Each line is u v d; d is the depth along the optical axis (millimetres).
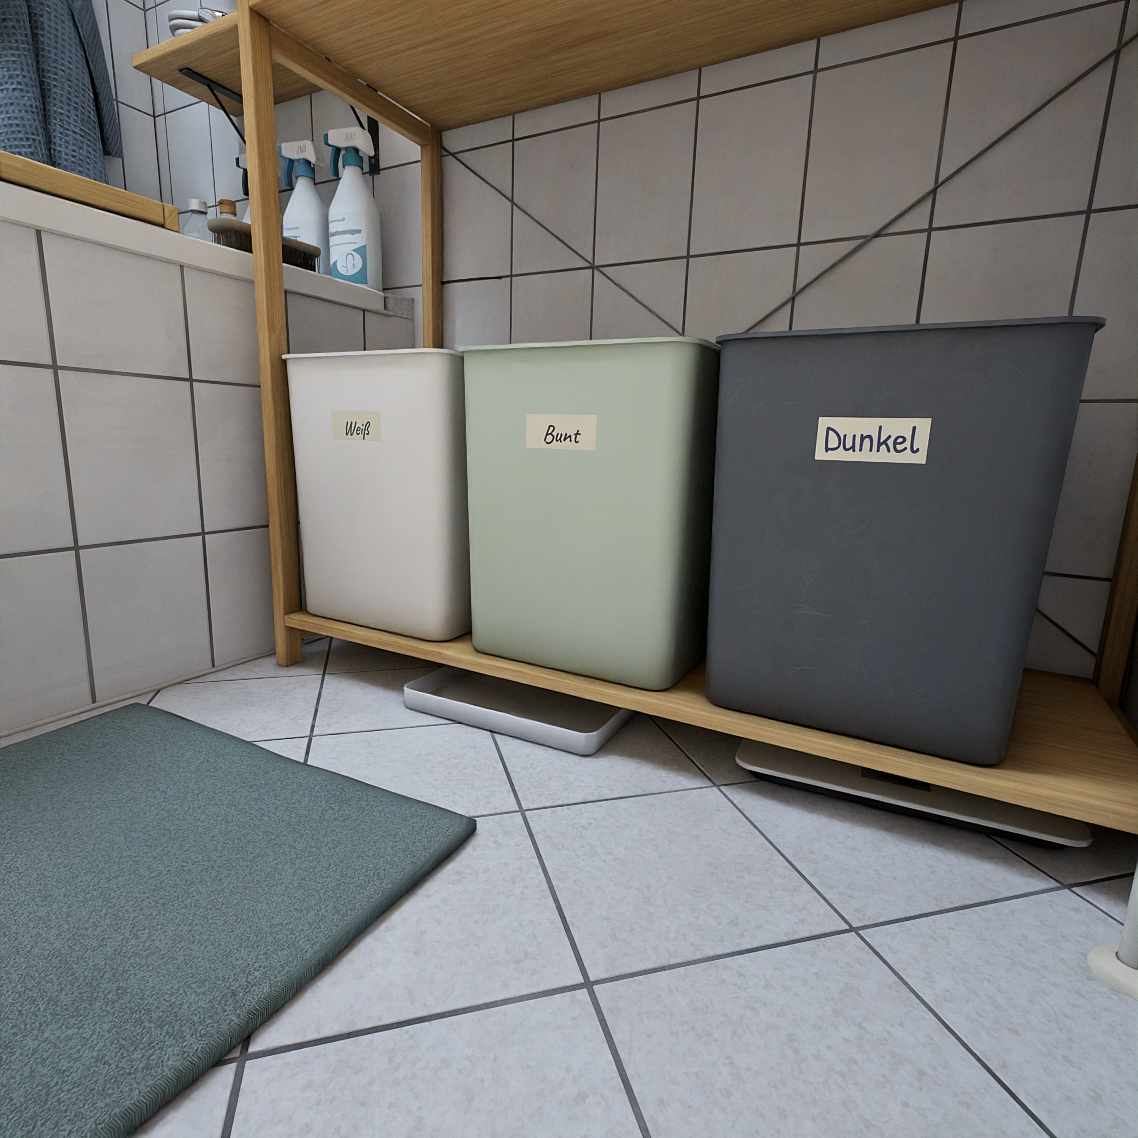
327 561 907
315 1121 335
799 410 575
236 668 952
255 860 521
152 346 814
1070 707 695
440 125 1081
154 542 844
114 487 795
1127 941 437
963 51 761
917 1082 365
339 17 810
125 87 1410
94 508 779
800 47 839
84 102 1231
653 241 967
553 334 1070
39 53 1192
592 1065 369
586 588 712
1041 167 743
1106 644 751
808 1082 363
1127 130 705
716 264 929
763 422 591
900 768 568
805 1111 347
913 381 529
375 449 827
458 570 839
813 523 585
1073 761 574
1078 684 764
